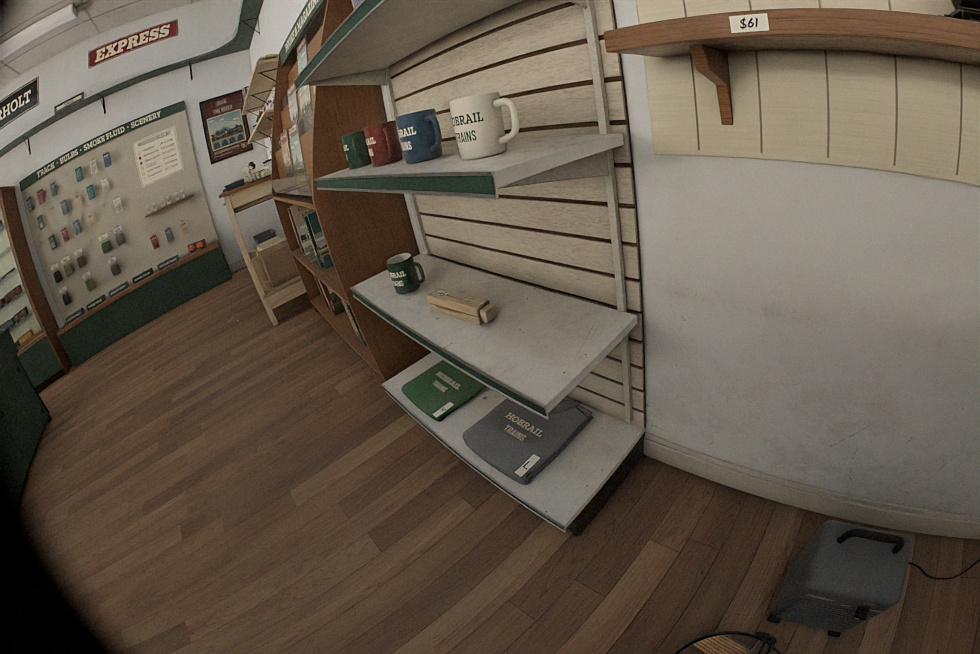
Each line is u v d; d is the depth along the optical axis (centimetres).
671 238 65.4
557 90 66.2
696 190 58.8
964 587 22.2
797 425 61.1
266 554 57.5
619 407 91.5
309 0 106.0
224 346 166.3
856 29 23.4
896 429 46.3
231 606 36.8
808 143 43.5
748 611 45.3
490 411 97.8
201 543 51.4
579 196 73.1
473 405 105.2
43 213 98.6
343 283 108.7
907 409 44.2
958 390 36.5
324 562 60.6
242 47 262.3
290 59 159.7
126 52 153.6
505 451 84.3
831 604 31.0
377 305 92.0
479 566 65.5
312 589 51.8
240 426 105.9
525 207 84.0
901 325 42.5
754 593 48.9
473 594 58.1
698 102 51.5
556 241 82.0
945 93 27.7
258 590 45.5
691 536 67.1
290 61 160.0
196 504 64.5
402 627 47.6
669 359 76.5
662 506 76.9
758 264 56.4
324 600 49.8
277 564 55.6
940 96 28.4
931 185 34.0
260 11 207.8
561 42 61.2
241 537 59.8
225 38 249.4
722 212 57.3
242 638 29.3
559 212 78.1
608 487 79.3
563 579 61.6
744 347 63.6
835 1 32.7
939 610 22.0
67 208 125.7
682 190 60.4
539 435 87.4
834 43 29.9
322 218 100.4
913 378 42.5
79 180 135.6
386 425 112.7
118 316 176.7
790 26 27.4
